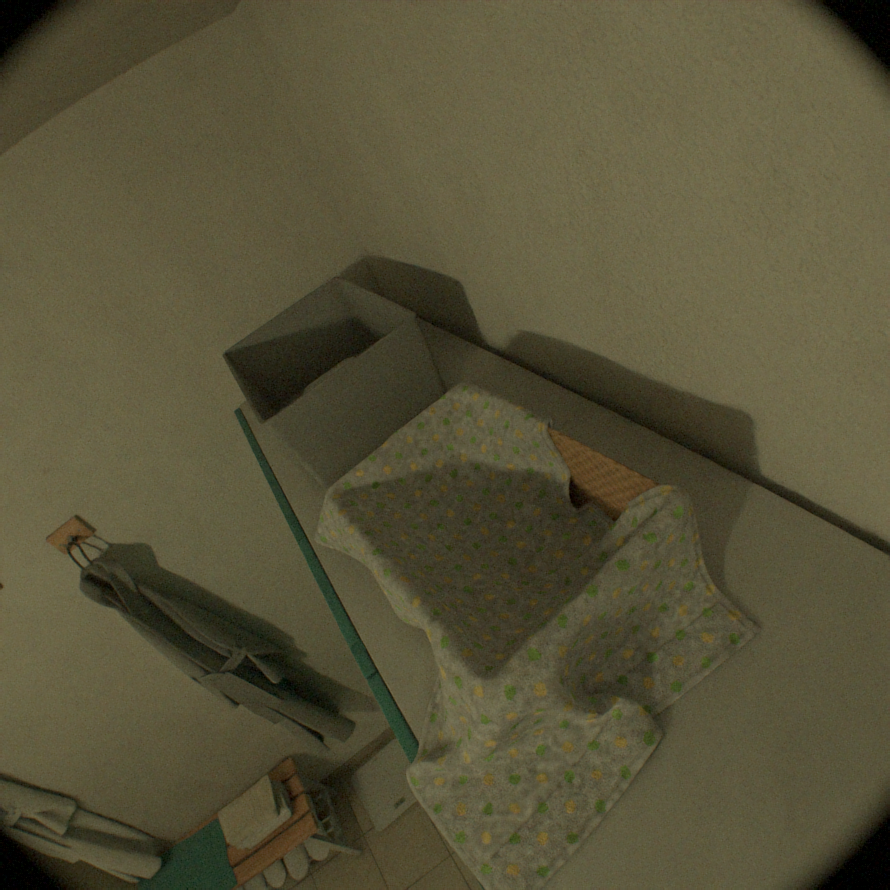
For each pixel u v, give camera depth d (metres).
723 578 0.513
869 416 0.408
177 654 1.403
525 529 0.648
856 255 0.334
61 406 1.125
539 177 0.578
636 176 0.462
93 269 1.047
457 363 1.013
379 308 0.973
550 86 0.470
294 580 1.684
